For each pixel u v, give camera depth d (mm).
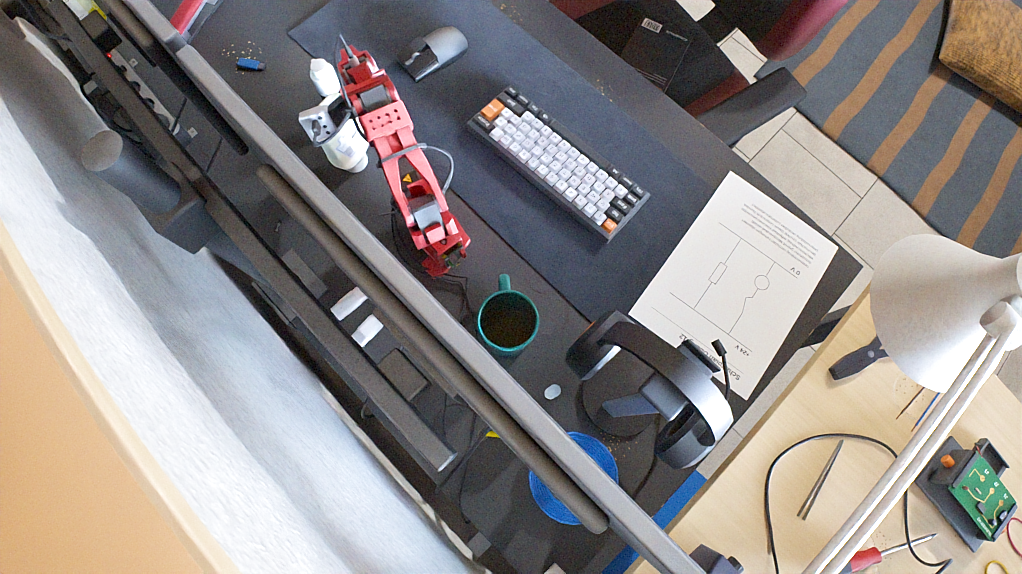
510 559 713
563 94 897
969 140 1696
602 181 826
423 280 817
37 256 325
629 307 800
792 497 673
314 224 409
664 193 848
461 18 940
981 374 319
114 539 190
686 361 509
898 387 708
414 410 453
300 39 933
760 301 802
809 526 663
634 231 832
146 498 229
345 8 950
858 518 320
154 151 881
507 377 318
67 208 438
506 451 751
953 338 387
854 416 699
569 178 834
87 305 341
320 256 829
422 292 331
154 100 863
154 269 533
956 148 1687
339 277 819
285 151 358
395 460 808
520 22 941
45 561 152
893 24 1824
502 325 791
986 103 1738
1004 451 680
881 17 1831
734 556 656
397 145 607
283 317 795
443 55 890
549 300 807
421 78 899
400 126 595
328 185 860
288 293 478
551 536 721
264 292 812
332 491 474
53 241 364
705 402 503
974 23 1666
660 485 737
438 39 883
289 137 884
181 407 351
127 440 240
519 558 713
